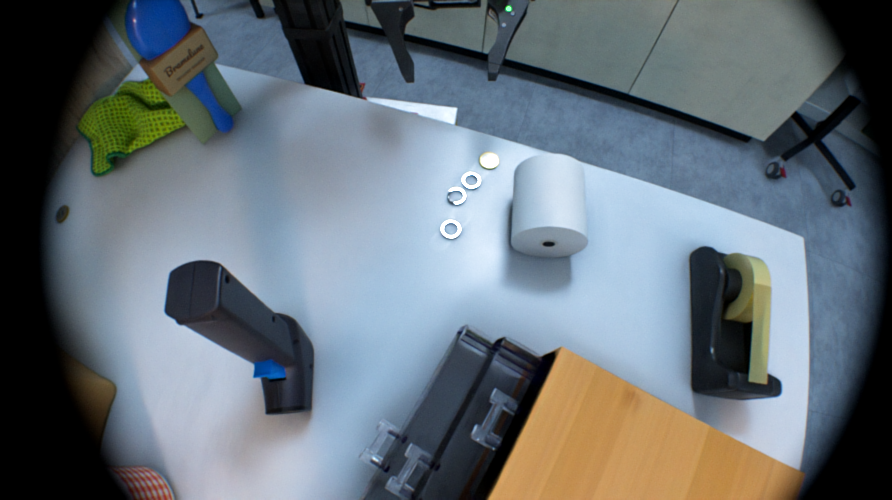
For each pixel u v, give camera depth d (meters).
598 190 0.423
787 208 1.333
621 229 0.403
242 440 0.299
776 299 0.377
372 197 0.405
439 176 0.420
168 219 0.382
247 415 0.308
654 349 0.350
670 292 0.375
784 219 1.311
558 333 0.353
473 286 0.368
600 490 0.203
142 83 0.403
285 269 0.366
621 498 0.201
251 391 0.316
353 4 1.427
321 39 0.459
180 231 0.377
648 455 0.212
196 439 0.295
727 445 0.214
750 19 0.997
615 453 0.212
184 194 0.395
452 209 0.403
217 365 0.323
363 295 0.359
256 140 0.430
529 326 0.354
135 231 0.374
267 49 1.547
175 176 0.405
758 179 1.382
